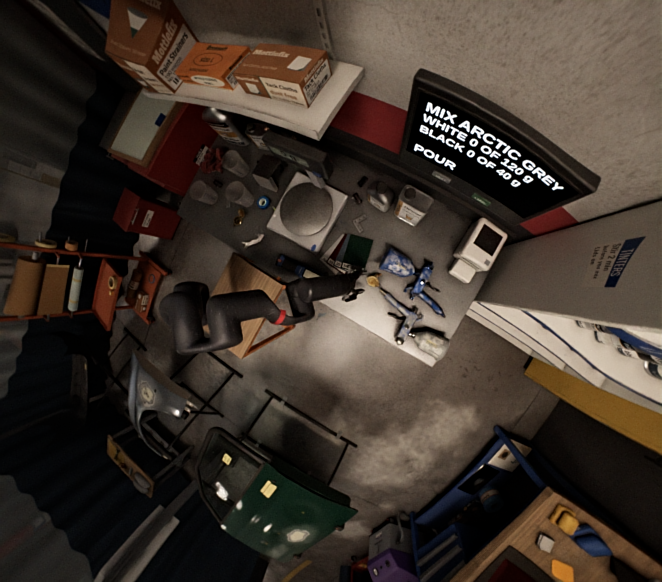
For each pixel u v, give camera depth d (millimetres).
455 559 1041
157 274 2082
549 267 553
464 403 1756
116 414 2280
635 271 273
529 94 279
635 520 903
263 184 974
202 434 2212
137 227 1699
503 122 278
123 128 863
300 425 2006
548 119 296
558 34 211
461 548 1050
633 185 296
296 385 1995
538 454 1376
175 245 2166
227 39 473
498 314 921
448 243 892
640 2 190
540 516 838
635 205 320
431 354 850
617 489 957
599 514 926
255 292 625
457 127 352
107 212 1596
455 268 845
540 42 220
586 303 359
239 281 1105
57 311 1208
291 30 391
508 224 765
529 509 869
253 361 2057
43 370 1470
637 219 304
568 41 212
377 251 941
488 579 893
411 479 1849
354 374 1905
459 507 1606
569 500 821
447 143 410
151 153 835
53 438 1551
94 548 1233
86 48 839
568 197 304
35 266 993
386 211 918
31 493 1314
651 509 890
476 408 1738
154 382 1248
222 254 2071
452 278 894
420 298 894
